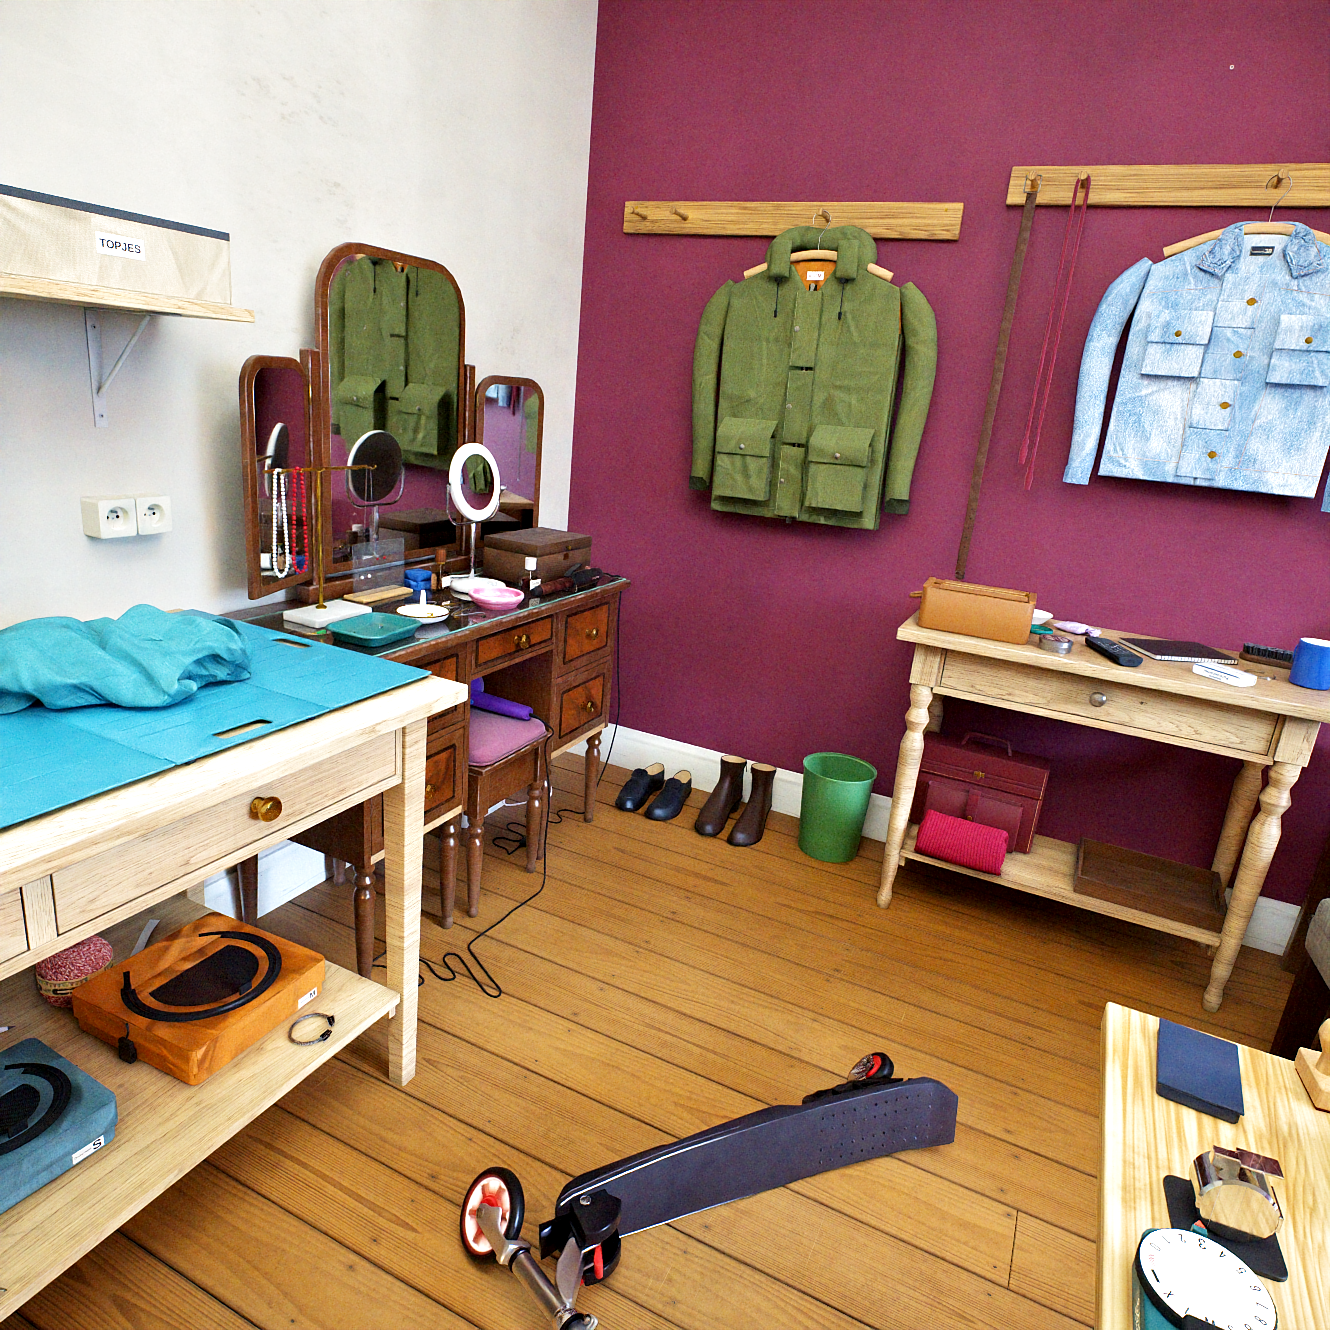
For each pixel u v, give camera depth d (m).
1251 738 1.899
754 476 2.507
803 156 2.400
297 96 1.748
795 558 2.659
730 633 2.804
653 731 3.007
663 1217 1.409
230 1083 1.347
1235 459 2.066
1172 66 2.020
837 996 1.994
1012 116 2.174
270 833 1.223
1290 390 1.994
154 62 1.496
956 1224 1.460
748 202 2.471
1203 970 2.221
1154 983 2.150
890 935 2.244
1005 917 2.373
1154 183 2.067
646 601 2.908
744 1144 1.446
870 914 2.330
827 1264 1.372
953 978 2.096
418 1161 1.483
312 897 2.175
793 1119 1.476
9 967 0.932
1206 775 2.312
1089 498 2.286
